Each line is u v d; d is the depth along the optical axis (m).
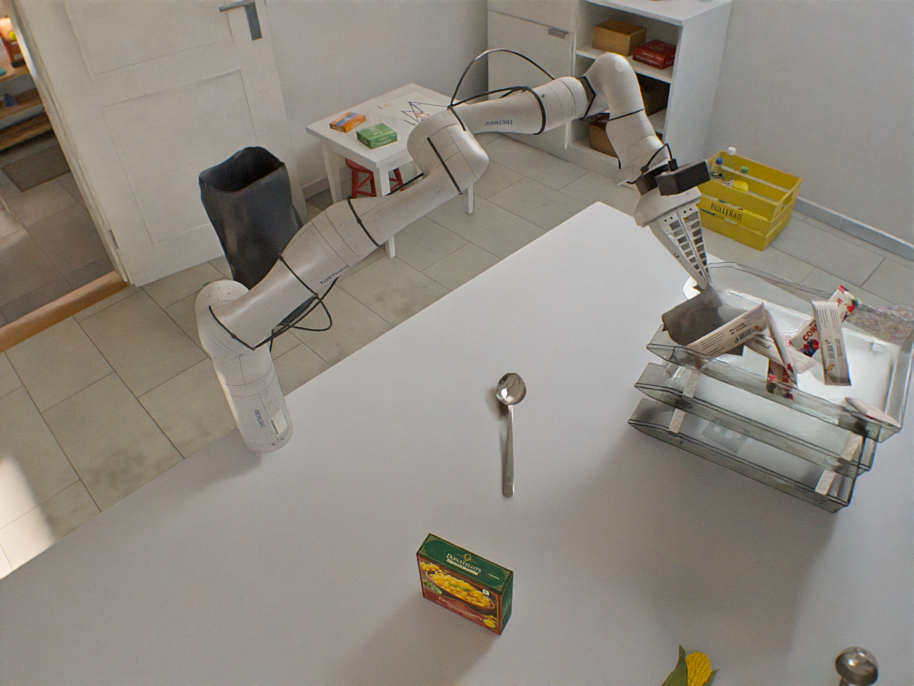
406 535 1.077
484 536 1.071
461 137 0.960
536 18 3.152
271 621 0.977
